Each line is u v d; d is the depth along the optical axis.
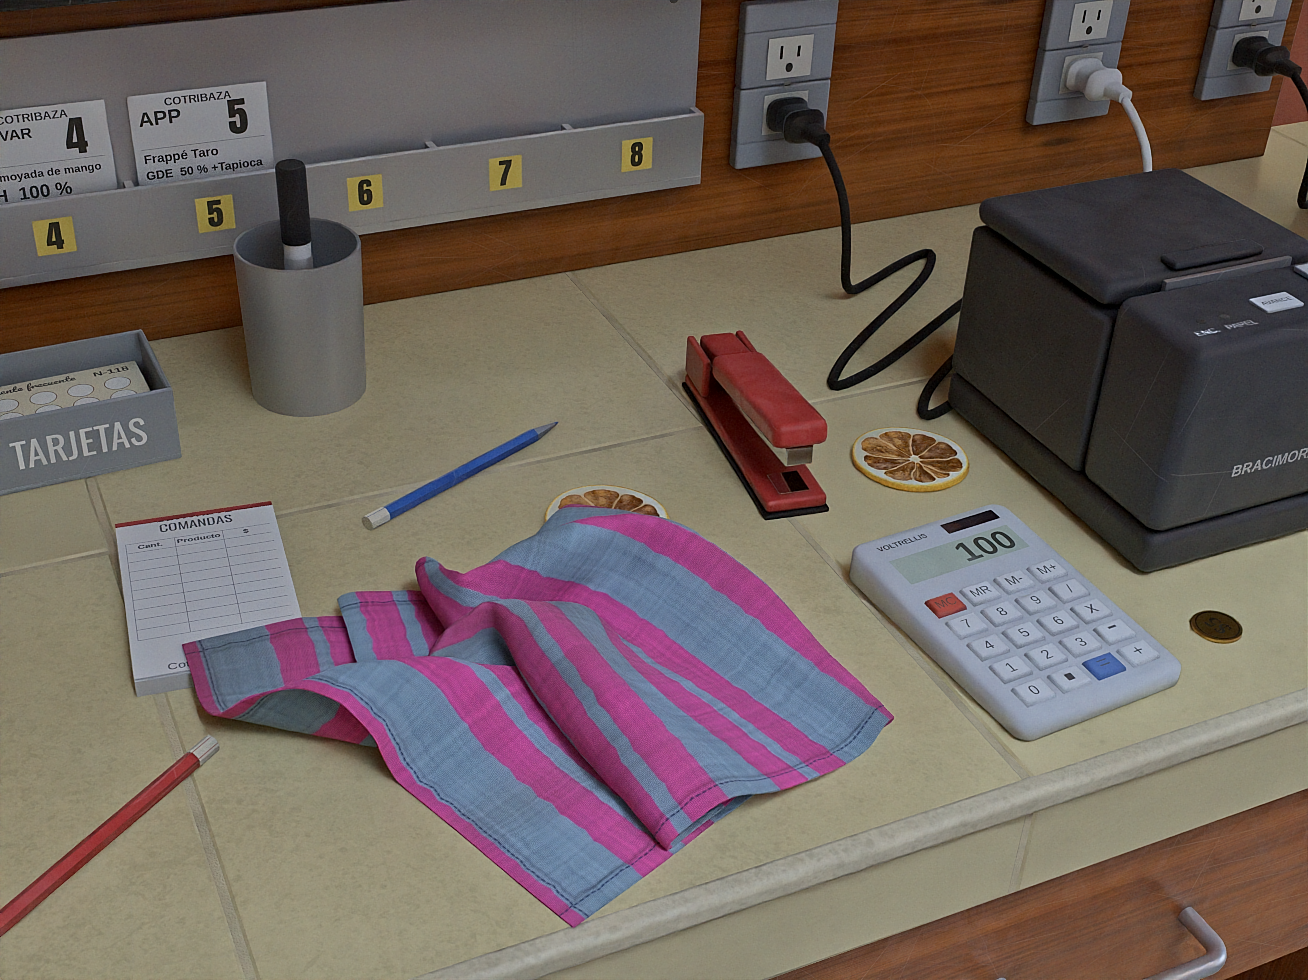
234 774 0.719
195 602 0.802
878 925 0.736
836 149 1.179
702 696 0.762
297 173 0.911
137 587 0.810
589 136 1.068
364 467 0.925
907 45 1.158
